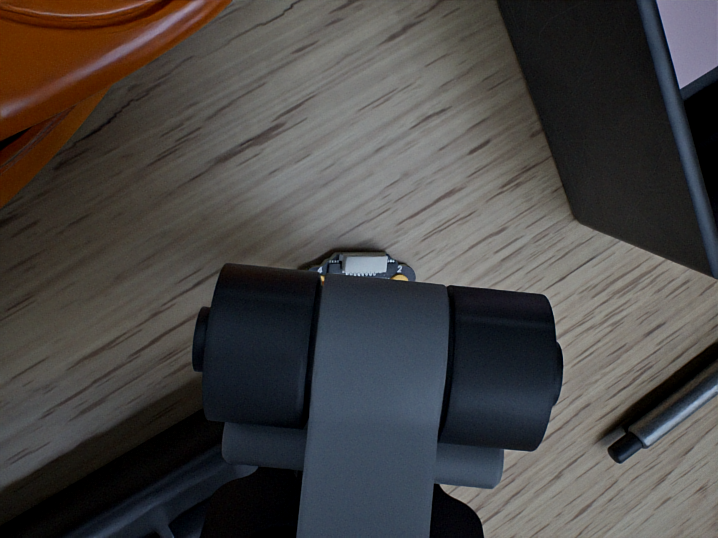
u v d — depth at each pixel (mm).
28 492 174
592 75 159
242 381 52
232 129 166
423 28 174
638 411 234
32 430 170
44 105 86
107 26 88
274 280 55
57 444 173
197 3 90
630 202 173
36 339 164
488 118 186
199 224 169
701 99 200
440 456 65
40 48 84
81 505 166
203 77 160
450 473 65
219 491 96
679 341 232
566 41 161
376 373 52
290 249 178
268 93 166
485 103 185
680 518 256
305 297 54
